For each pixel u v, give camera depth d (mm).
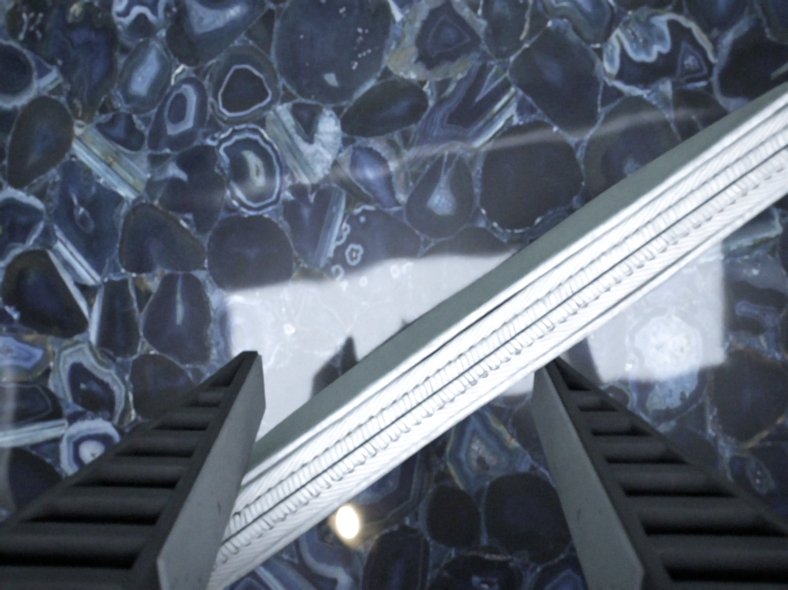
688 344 260
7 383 274
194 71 276
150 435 107
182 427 115
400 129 271
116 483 100
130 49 278
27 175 278
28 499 271
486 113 269
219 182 273
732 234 261
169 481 99
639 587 79
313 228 270
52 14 281
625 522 85
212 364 270
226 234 272
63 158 277
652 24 267
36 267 276
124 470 99
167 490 93
